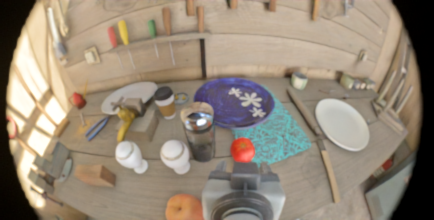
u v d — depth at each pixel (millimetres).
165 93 391
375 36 403
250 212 104
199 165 331
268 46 532
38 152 354
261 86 544
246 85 573
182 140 391
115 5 341
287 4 397
